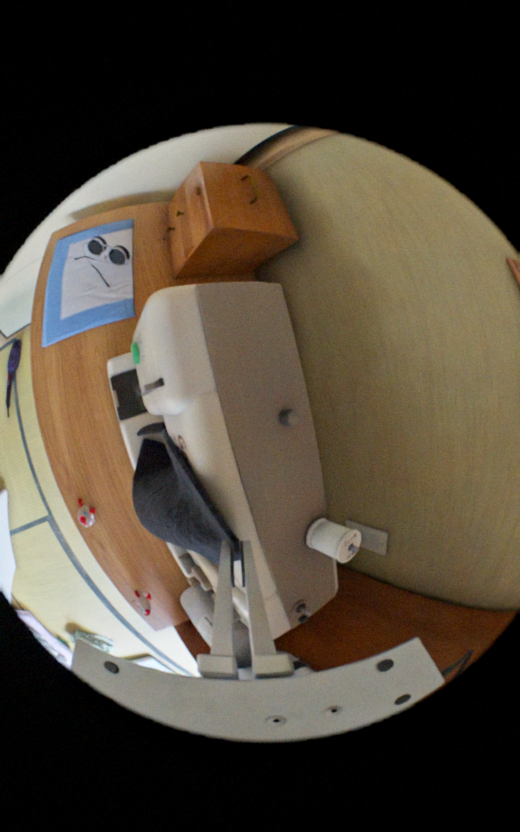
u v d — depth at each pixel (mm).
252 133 137
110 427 366
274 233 310
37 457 716
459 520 311
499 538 230
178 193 286
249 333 181
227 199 251
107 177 130
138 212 305
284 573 219
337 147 154
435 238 190
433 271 228
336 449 521
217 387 171
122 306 348
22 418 651
